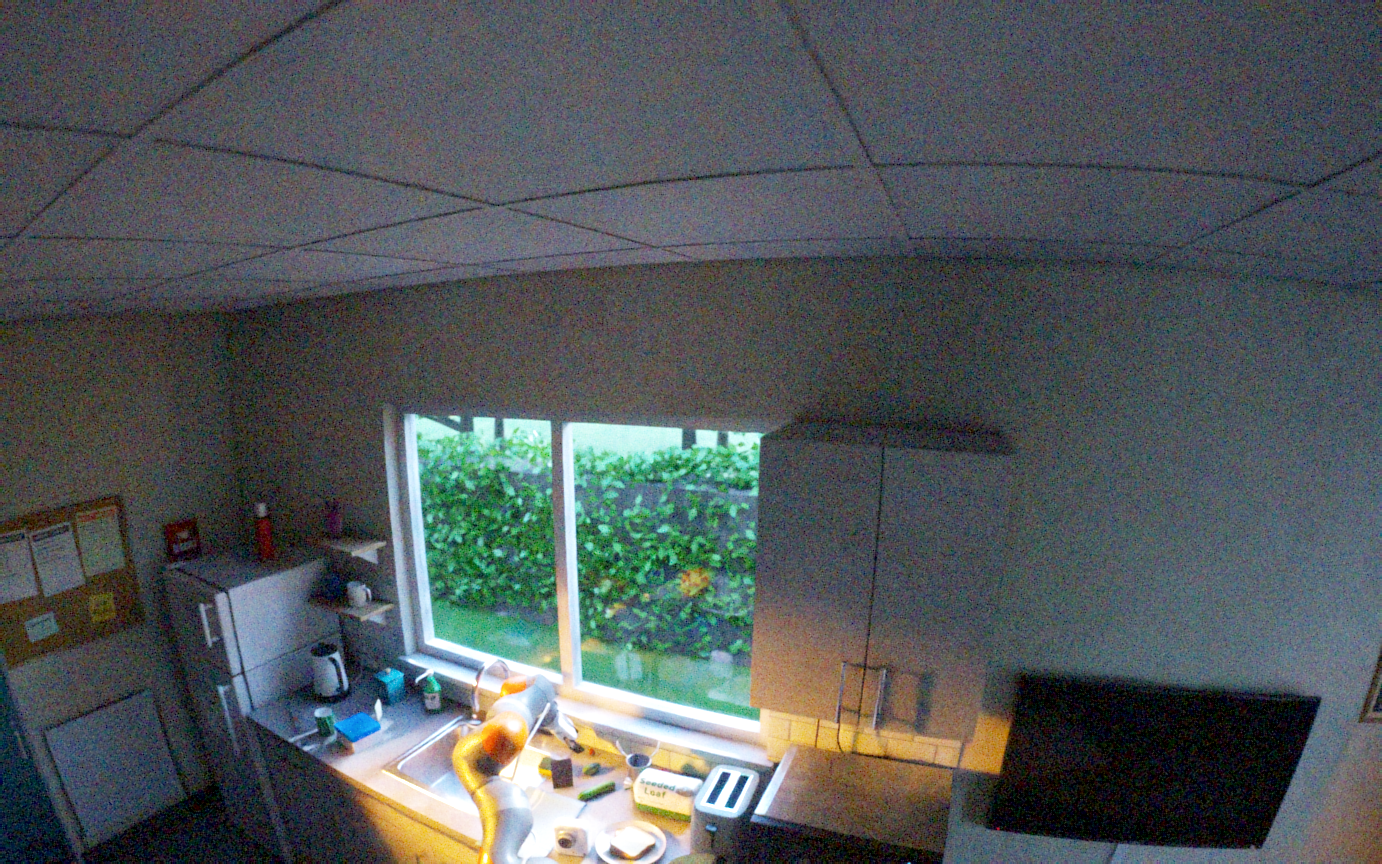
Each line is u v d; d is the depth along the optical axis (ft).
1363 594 3.788
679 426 6.648
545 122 2.060
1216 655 4.502
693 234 4.514
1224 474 4.335
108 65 1.111
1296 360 3.915
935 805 4.954
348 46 1.332
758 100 1.864
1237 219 2.520
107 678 7.779
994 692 5.450
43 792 5.522
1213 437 4.343
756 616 5.169
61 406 7.122
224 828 8.735
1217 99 1.312
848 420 5.691
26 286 3.977
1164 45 1.117
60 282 4.131
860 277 5.442
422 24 1.277
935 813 4.851
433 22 1.274
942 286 5.158
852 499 4.699
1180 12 0.957
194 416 9.215
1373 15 0.654
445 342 7.508
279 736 7.212
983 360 5.112
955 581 4.456
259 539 8.628
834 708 5.001
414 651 8.884
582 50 1.496
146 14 0.954
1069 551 5.013
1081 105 1.595
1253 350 4.086
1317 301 3.747
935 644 4.580
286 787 7.715
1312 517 3.992
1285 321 3.915
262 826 8.152
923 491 4.468
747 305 5.914
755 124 2.099
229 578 7.860
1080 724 4.930
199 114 1.568
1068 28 1.160
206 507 9.511
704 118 2.050
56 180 1.800
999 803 5.334
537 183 2.932
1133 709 4.705
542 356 6.945
